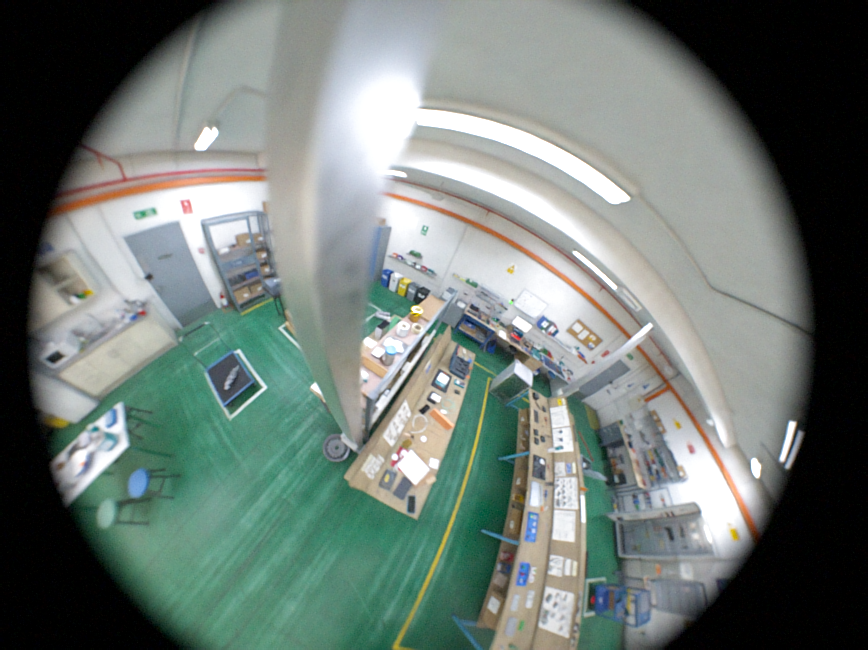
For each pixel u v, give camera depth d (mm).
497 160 780
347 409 452
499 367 3981
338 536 1010
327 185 87
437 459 1411
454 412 1869
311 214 94
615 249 707
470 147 770
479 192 1112
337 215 114
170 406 876
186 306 1556
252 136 685
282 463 1338
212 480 765
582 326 3141
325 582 586
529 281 3320
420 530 1291
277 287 2204
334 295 174
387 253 4570
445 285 4399
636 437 2153
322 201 93
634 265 666
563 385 3590
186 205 859
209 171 813
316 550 814
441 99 359
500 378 3156
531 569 625
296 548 748
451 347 2706
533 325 3841
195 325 1770
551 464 1603
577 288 2759
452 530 1346
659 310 656
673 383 1721
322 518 1096
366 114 62
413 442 1477
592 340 3145
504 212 2638
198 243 1352
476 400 3033
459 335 4380
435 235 3702
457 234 3469
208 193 1070
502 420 2852
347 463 1663
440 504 1586
